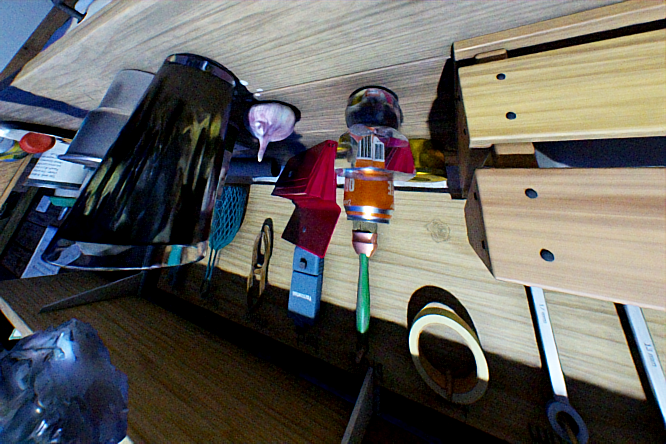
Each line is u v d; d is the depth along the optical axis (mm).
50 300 608
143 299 672
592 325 300
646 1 106
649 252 77
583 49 108
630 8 108
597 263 82
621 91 96
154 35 169
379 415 362
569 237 87
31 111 381
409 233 436
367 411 342
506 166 112
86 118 195
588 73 104
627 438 259
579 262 84
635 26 114
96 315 559
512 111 113
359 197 273
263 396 372
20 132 504
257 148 464
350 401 391
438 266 396
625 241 81
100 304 615
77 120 404
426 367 335
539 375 304
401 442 320
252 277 523
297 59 179
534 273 88
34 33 778
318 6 131
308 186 323
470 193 160
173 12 147
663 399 246
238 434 306
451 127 271
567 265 85
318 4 130
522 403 301
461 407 323
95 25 177
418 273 405
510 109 113
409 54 161
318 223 359
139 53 193
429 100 217
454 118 248
